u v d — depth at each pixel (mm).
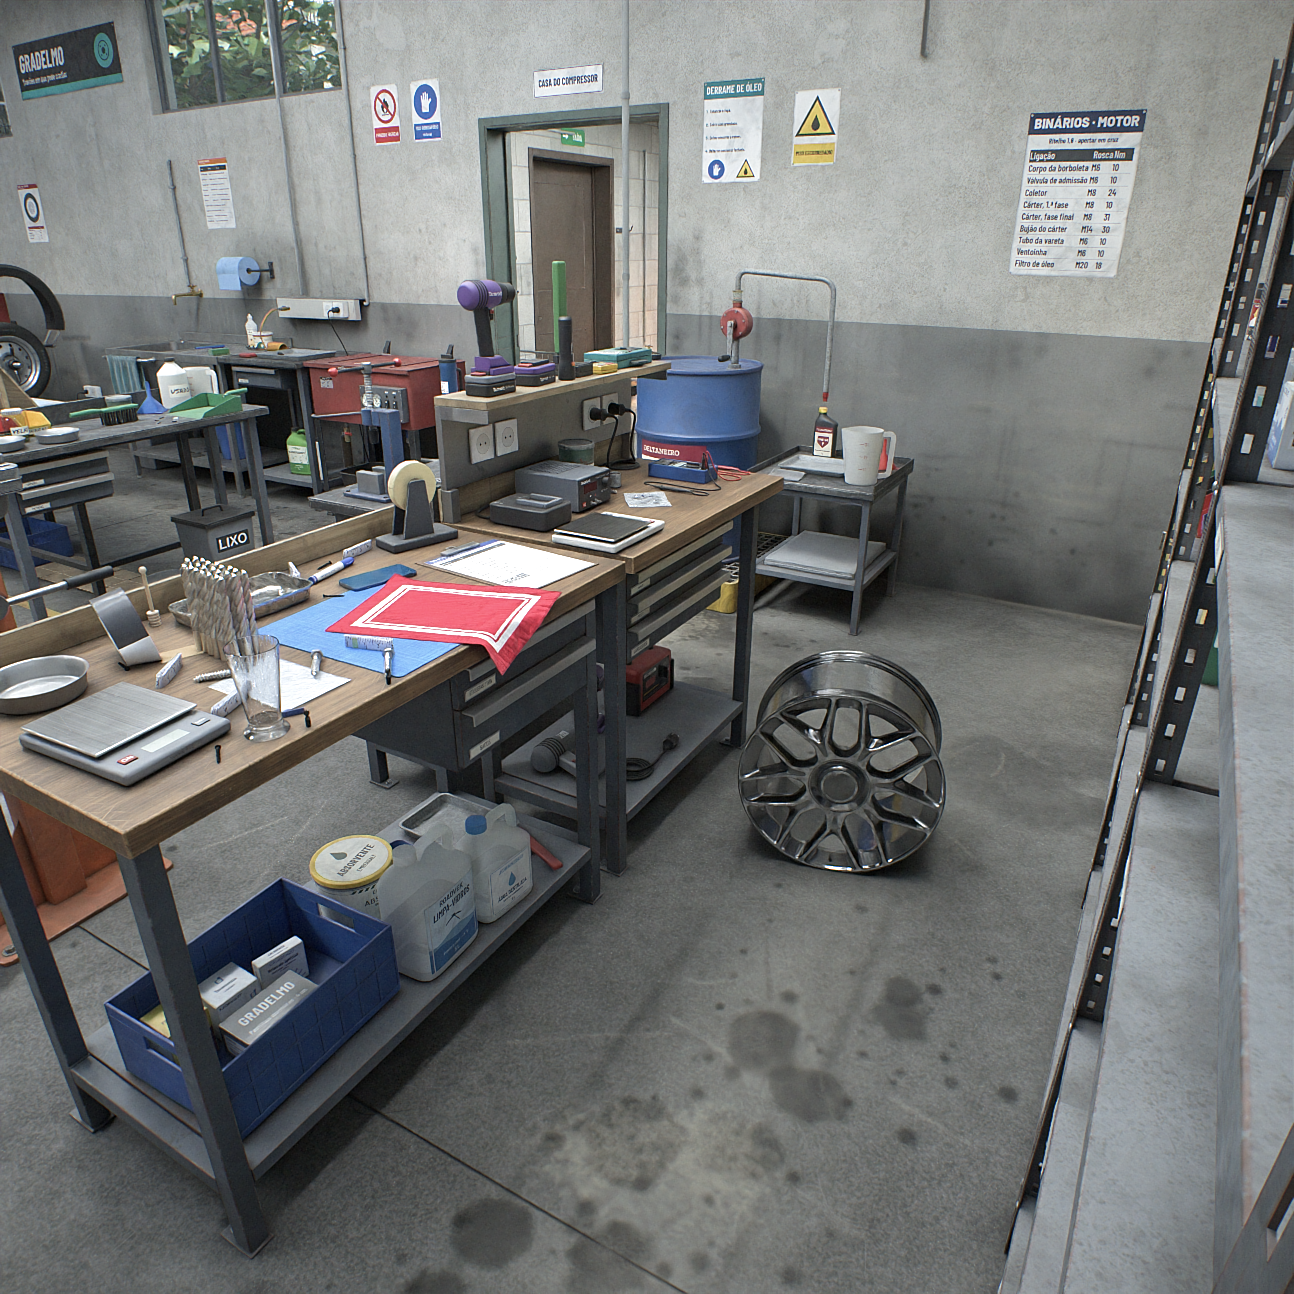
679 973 2084
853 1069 1837
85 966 2086
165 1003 1258
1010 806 2700
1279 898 344
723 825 2616
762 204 4153
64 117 6363
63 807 1119
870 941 2179
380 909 1791
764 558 4116
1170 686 1077
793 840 2441
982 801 2725
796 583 4460
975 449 4069
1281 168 1565
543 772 2548
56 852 2233
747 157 4108
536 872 2144
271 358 5379
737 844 2533
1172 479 3711
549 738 2565
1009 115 3540
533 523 2145
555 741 2551
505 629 1624
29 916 1498
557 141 6194
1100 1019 1282
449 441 2158
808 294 4196
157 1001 1634
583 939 2186
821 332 4229
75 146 6412
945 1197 1581
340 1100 1765
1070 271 3629
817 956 2133
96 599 1441
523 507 2156
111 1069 1620
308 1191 1589
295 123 5336
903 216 3871
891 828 2448
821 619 4037
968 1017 1960
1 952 2105
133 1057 1563
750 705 3291
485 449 2263
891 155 3808
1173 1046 748
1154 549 3840
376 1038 1690
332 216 5446
